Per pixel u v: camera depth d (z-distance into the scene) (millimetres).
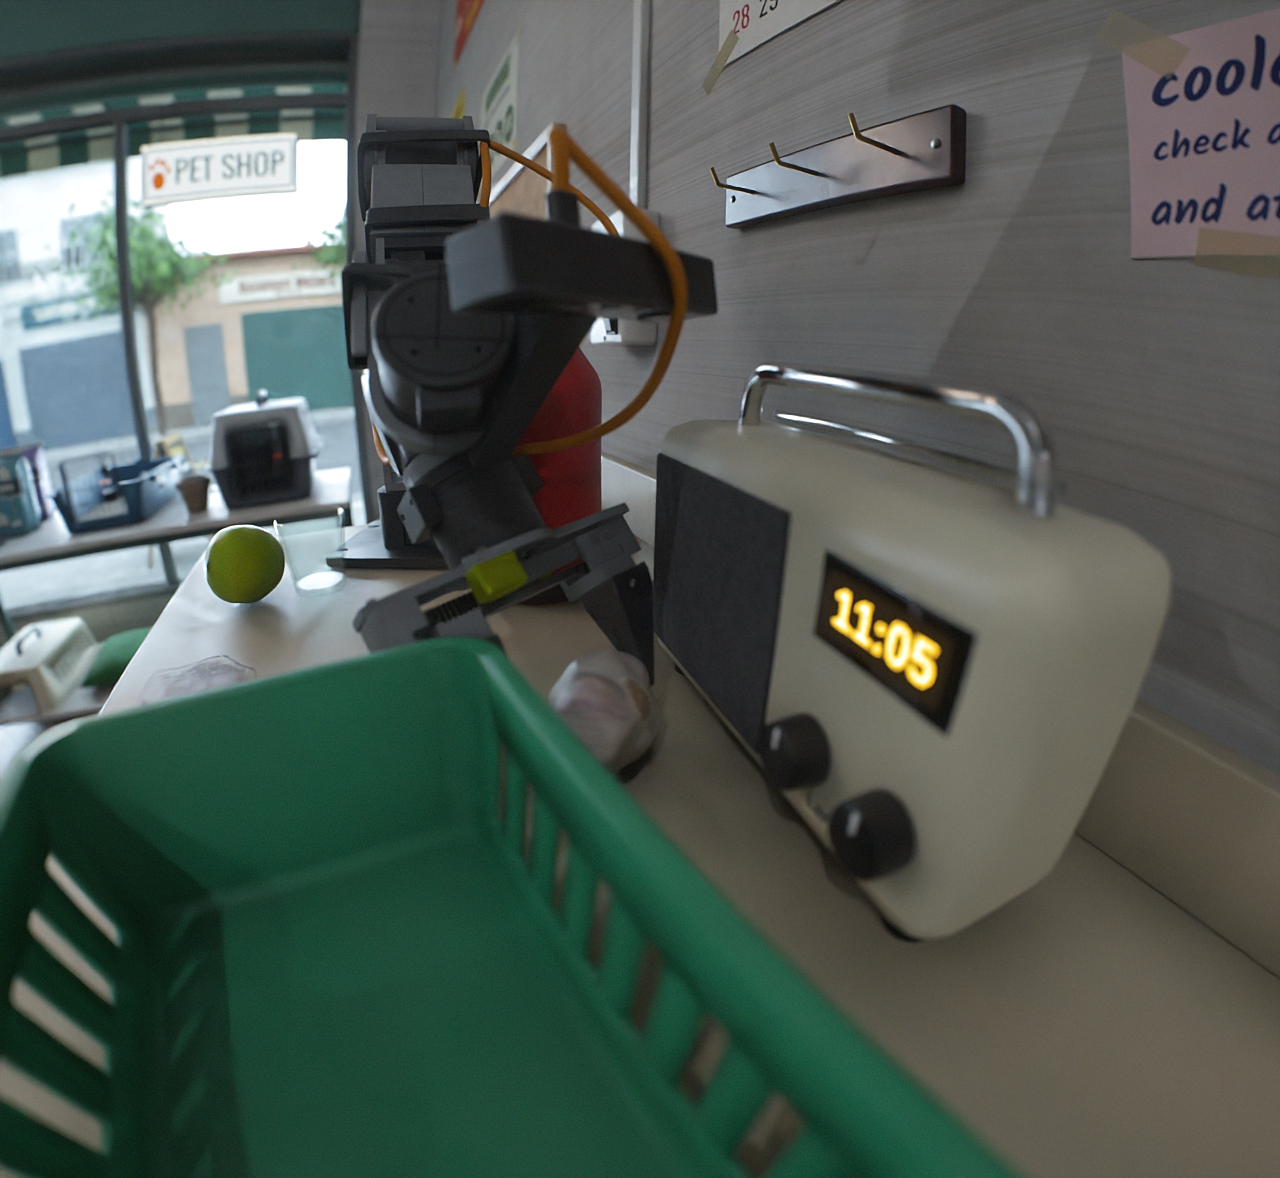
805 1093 85
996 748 135
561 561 300
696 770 284
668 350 243
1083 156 190
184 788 173
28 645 1453
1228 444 169
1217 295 158
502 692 196
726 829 246
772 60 345
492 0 974
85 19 1089
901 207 291
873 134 277
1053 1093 122
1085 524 146
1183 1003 137
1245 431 161
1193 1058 118
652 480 577
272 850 194
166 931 164
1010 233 236
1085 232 202
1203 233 154
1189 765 175
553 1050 149
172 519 1446
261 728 186
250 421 1465
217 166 1503
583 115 652
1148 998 143
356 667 202
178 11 1234
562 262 173
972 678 137
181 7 1232
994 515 148
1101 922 179
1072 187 200
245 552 415
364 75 1605
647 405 626
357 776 209
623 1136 125
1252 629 168
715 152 433
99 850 151
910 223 288
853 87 292
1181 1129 99
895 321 317
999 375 263
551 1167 115
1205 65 127
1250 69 114
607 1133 125
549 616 445
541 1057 146
